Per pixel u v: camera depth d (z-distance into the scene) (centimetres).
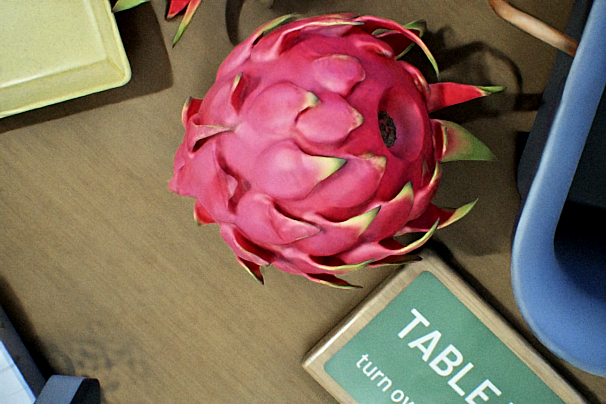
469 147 33.1
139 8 34.7
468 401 36.1
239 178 27.4
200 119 29.0
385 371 36.0
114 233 36.7
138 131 35.8
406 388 36.1
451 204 35.6
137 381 38.0
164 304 37.2
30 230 36.9
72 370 38.1
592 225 31.9
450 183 35.4
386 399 36.3
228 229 28.9
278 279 36.7
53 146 36.1
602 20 20.4
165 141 35.8
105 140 35.9
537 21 21.8
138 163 36.0
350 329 35.8
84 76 34.4
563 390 35.7
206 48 34.9
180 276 36.9
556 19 33.8
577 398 35.8
